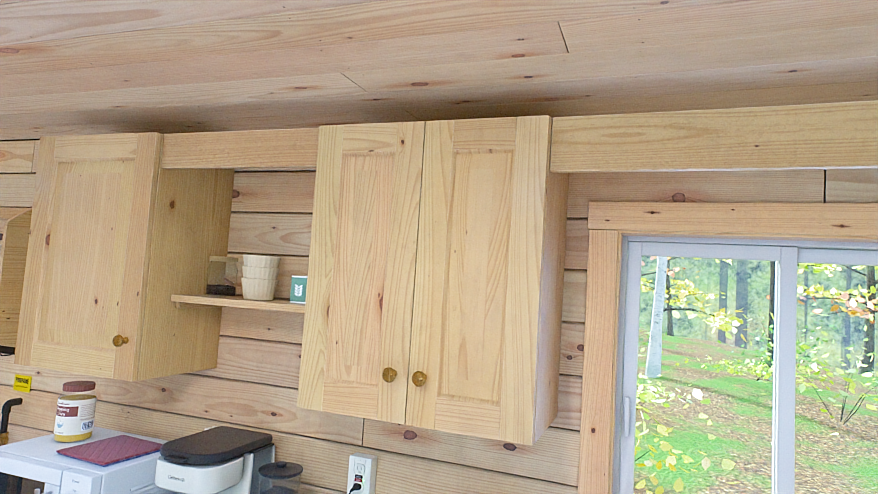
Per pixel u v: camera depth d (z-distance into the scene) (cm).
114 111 177.5
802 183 132.2
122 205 164.1
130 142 164.6
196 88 149.2
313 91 144.9
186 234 172.6
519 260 121.3
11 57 136.7
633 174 145.5
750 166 109.3
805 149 106.4
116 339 155.7
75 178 171.3
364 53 118.4
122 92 157.4
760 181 135.3
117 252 163.2
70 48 127.9
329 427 170.2
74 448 166.4
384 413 129.4
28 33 121.4
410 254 130.5
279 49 119.5
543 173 121.1
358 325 133.8
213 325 184.5
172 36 117.0
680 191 141.2
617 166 117.9
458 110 152.4
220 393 185.3
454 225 128.1
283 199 183.2
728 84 123.2
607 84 127.1
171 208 167.0
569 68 119.4
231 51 122.5
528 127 123.1
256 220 186.2
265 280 164.6
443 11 98.2
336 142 140.1
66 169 173.4
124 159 165.4
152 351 162.7
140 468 162.0
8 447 168.2
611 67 117.6
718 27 98.2
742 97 130.4
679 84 124.7
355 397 132.3
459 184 128.4
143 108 171.8
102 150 168.2
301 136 146.6
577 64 117.1
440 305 126.8
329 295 137.1
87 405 177.8
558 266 140.3
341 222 138.6
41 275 172.8
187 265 173.4
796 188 132.6
